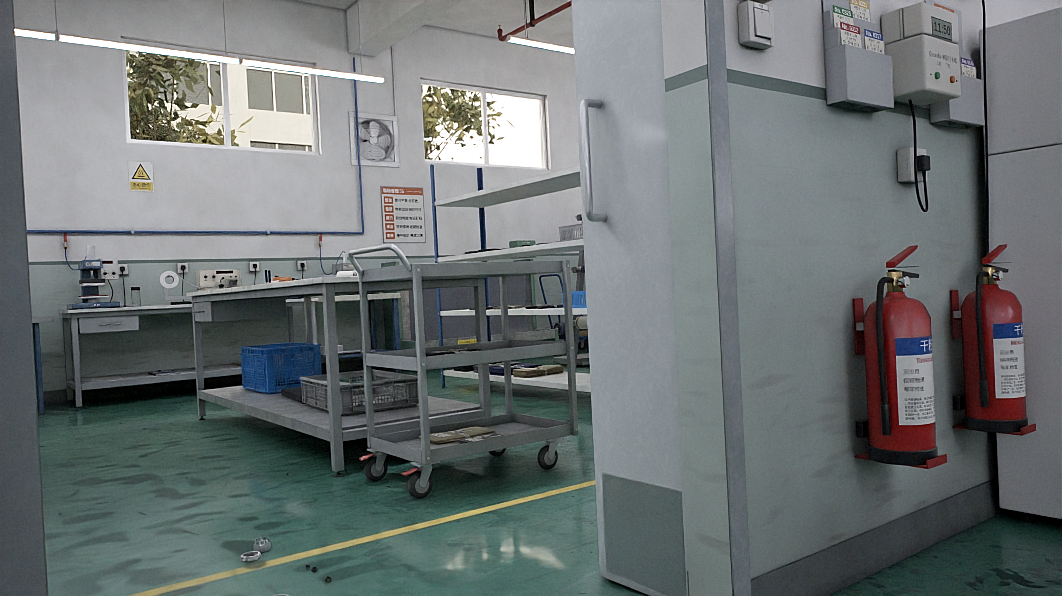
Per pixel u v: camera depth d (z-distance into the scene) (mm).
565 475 3110
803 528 1769
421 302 2826
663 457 1785
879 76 1897
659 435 1792
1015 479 2251
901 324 1770
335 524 2591
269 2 7673
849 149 1913
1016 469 2247
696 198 1642
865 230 1949
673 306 1737
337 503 2857
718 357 1615
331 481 3210
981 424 2100
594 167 1928
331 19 8054
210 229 7299
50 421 5439
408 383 3829
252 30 7568
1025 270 2203
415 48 8635
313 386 3996
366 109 8269
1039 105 2155
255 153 7562
